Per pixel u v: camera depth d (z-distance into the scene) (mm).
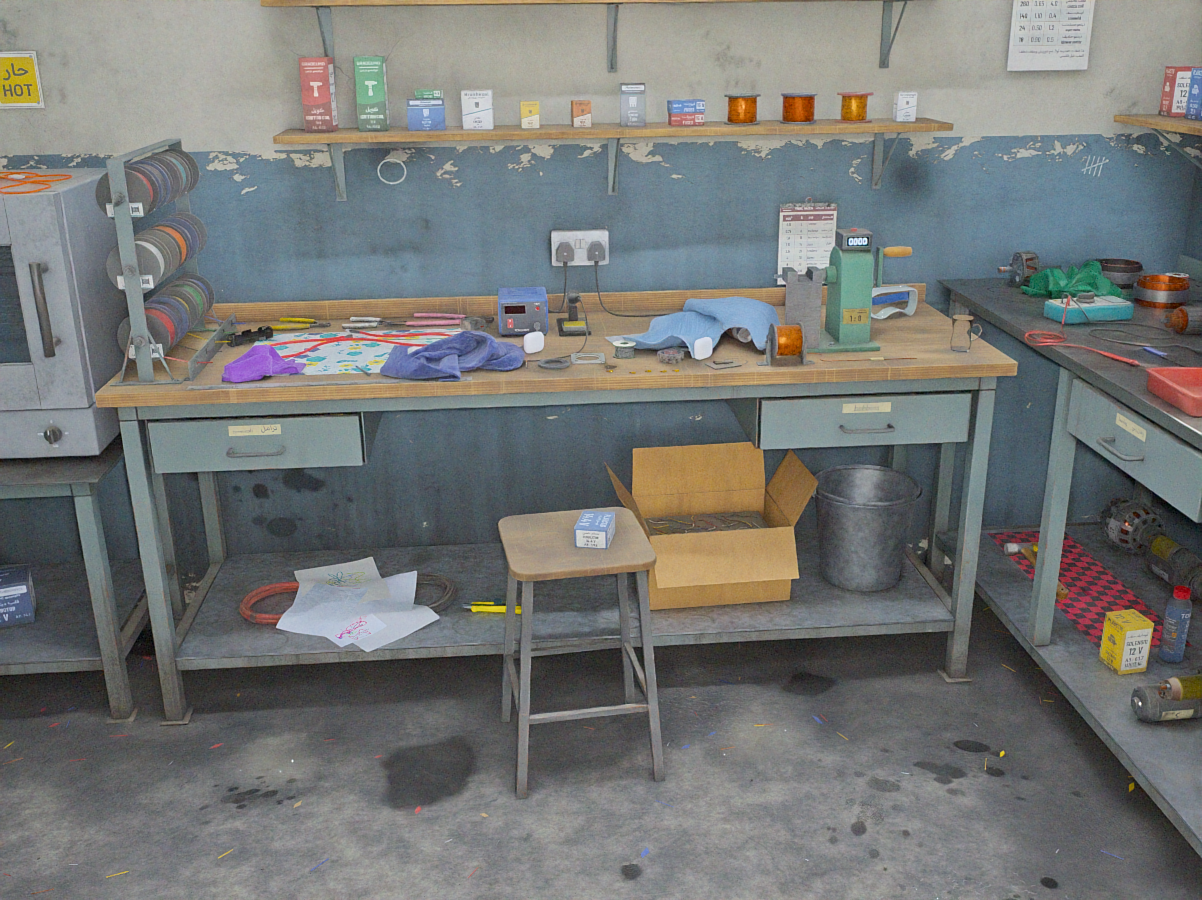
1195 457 2033
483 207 3028
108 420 2726
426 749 2665
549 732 2725
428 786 2535
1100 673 2617
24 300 2517
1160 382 2158
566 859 2310
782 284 3161
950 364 2609
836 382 2628
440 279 3081
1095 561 3154
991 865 2280
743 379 2576
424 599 2991
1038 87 3041
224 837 2385
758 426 2696
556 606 2947
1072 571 3098
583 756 2634
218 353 2767
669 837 2369
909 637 3125
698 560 2844
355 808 2468
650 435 3276
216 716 2804
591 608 2935
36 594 3042
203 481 3144
